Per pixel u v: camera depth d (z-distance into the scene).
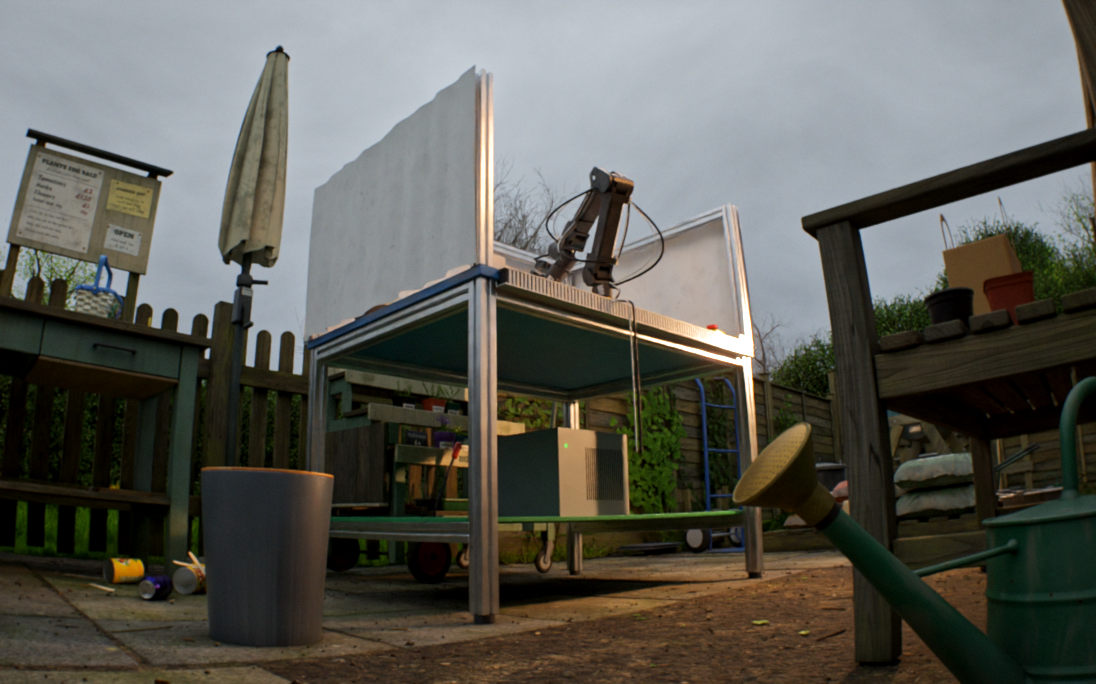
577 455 2.225
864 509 0.850
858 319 0.907
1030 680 0.401
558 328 2.067
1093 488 5.602
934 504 3.023
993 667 0.402
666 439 5.019
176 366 2.102
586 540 4.280
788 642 1.034
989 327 0.773
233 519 1.095
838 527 0.433
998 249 1.076
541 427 4.219
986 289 0.894
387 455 2.535
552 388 2.929
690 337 2.109
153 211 2.675
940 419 1.216
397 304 1.868
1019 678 0.400
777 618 1.299
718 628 1.248
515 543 3.853
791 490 0.425
